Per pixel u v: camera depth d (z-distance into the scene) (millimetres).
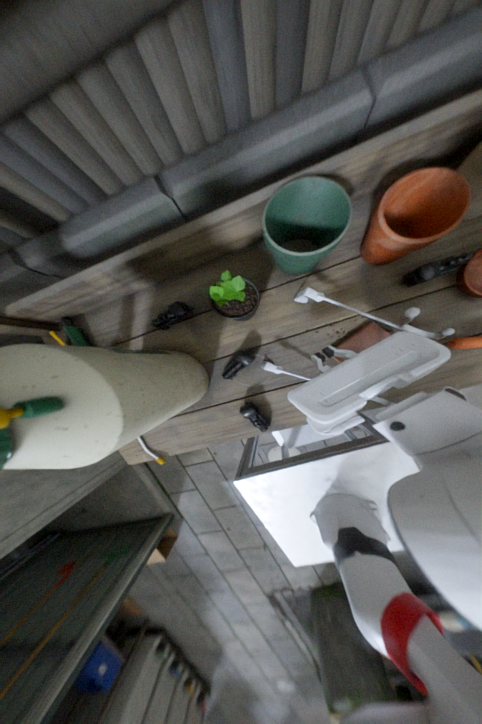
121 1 178
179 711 1822
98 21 184
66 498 1054
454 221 241
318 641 1370
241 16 214
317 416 223
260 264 361
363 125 332
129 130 274
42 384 150
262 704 2121
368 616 274
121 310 411
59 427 152
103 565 1260
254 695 2099
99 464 1286
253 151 326
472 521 90
